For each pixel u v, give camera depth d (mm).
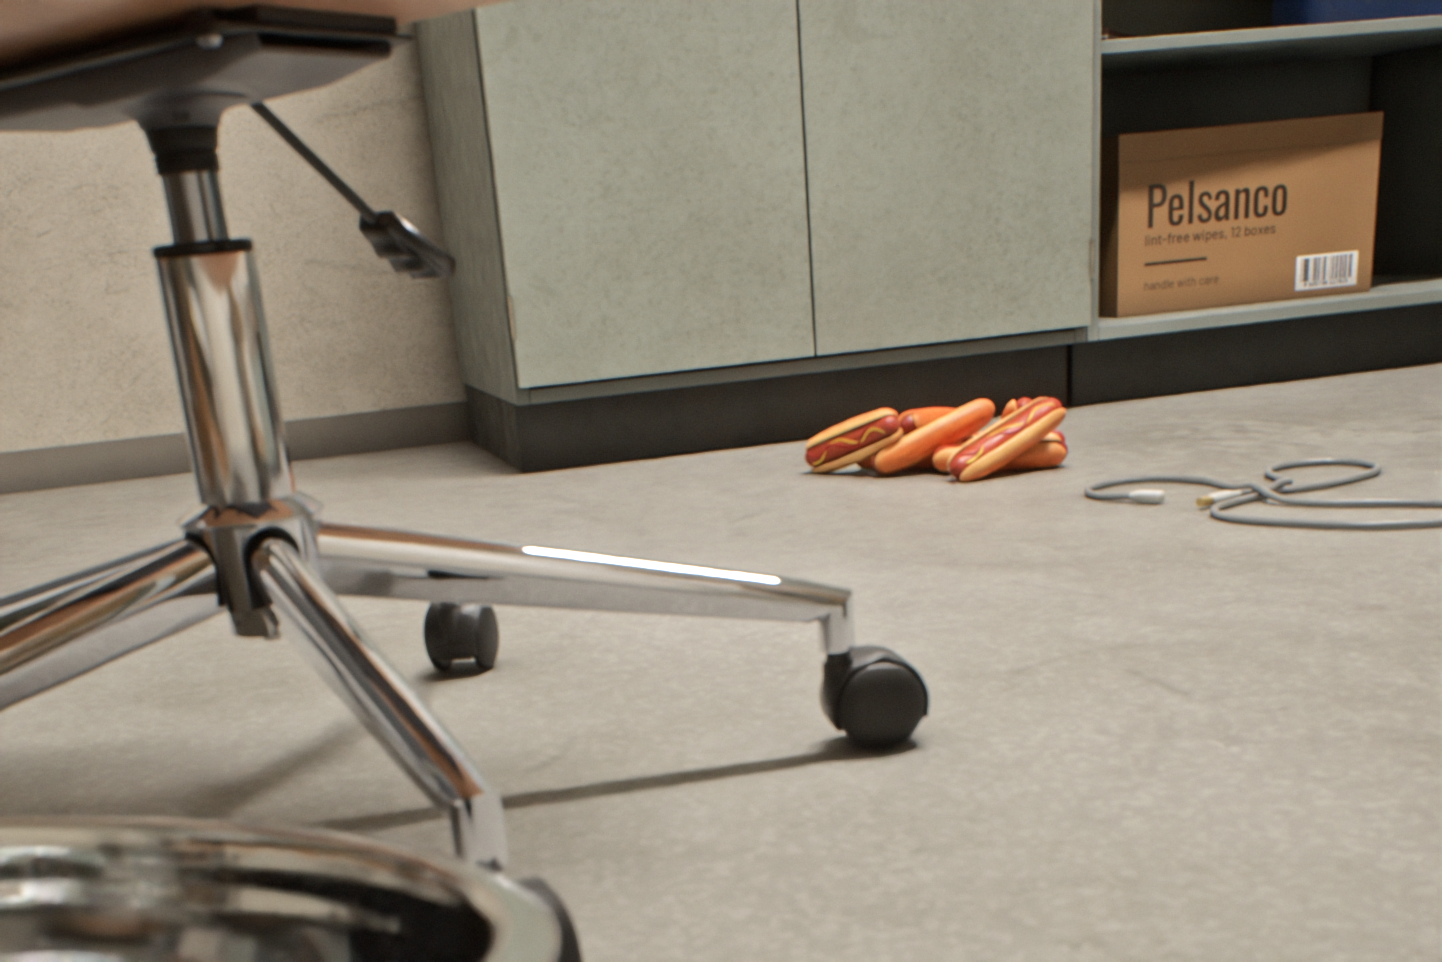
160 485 2530
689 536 1713
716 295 2210
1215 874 763
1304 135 2442
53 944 505
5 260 2485
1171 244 2462
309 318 2613
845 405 2373
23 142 2437
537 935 389
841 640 961
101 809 1006
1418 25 2351
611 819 907
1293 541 1431
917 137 2201
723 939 742
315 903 487
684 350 2224
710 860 836
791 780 943
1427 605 1187
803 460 2170
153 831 500
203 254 831
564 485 2146
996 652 1169
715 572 942
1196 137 2413
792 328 2249
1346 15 2481
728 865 827
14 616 994
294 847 488
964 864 801
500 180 2097
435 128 2473
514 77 2060
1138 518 1591
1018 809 866
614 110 2101
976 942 716
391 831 921
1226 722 973
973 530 1607
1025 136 2234
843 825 867
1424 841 778
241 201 2533
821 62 2140
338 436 2684
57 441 2588
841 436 1992
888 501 1809
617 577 929
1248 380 2508
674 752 1013
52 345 2539
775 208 2189
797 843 848
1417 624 1141
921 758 960
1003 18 2175
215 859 498
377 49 818
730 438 2350
